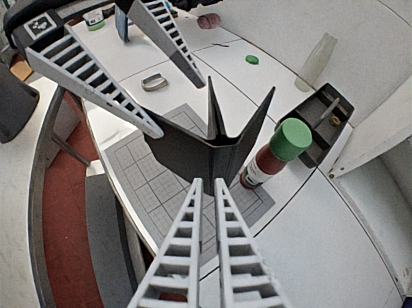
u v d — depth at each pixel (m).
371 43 0.230
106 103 0.088
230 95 0.407
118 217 0.856
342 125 0.302
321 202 0.295
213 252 0.241
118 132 0.332
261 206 0.283
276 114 0.392
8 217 0.185
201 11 0.638
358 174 0.313
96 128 0.332
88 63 0.075
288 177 0.317
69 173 1.152
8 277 0.114
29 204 0.222
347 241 0.253
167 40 0.122
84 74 0.078
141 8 0.101
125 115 0.098
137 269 0.789
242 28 0.545
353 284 0.202
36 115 0.324
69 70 0.071
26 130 0.298
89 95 0.083
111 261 0.711
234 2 0.480
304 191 0.305
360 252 0.238
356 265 0.224
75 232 0.940
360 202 0.279
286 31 0.417
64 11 0.062
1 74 0.185
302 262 0.237
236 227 0.067
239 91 0.418
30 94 0.324
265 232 0.264
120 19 0.424
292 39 0.421
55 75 0.066
